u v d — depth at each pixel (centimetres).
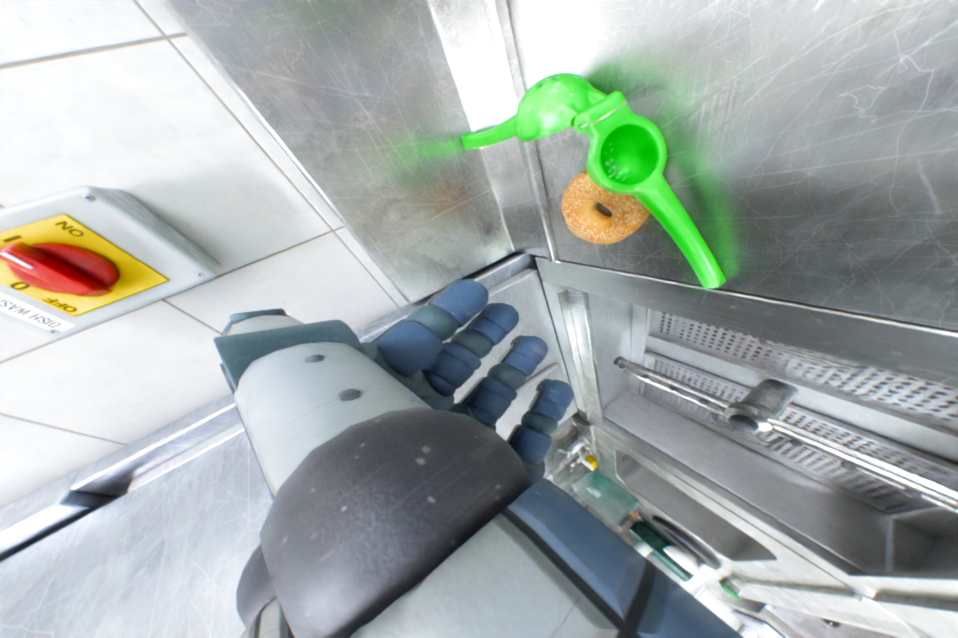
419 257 38.5
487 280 44.5
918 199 15.0
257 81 23.2
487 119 31.1
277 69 23.4
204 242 30.1
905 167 14.6
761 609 108.5
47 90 21.2
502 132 27.0
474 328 9.3
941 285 16.7
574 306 46.0
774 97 16.0
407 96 28.8
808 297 21.9
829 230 18.3
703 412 72.9
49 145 22.5
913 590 38.1
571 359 62.9
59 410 31.0
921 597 38.2
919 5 11.6
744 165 18.9
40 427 30.9
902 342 20.0
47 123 21.9
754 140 17.8
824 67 14.2
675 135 20.4
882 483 48.0
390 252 36.1
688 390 52.1
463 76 29.3
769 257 21.8
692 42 16.6
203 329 34.0
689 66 17.4
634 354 70.2
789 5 13.6
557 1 19.6
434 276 41.2
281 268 34.9
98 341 29.8
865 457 36.3
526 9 21.2
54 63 20.8
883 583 41.7
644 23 17.4
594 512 195.5
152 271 23.9
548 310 53.4
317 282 37.9
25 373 28.2
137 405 34.5
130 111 23.6
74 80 21.6
